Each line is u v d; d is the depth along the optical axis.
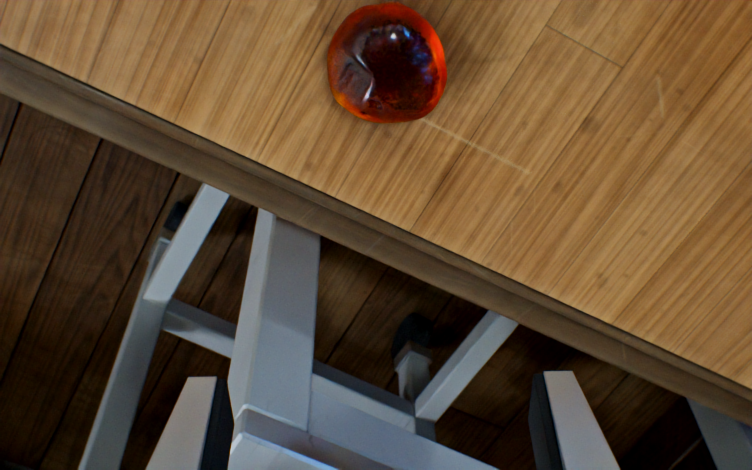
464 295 0.399
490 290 0.398
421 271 0.391
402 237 0.347
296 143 0.324
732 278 0.360
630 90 0.315
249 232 1.174
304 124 0.320
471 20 0.301
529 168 0.331
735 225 0.346
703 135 0.325
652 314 0.369
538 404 0.171
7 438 1.369
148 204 1.148
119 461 0.800
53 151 1.105
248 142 0.324
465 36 0.304
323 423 0.387
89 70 0.308
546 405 0.170
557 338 0.413
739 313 0.370
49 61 0.306
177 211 1.102
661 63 0.310
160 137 0.354
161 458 0.160
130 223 1.163
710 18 0.301
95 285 1.216
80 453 1.389
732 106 0.319
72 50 0.304
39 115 1.079
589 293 0.363
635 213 0.343
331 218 0.376
